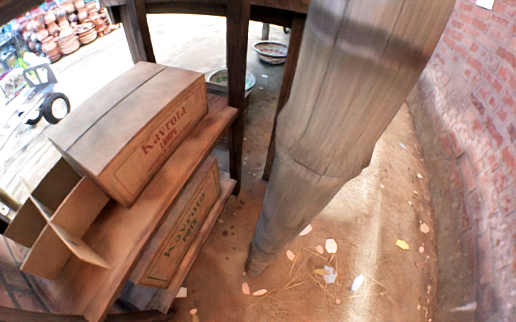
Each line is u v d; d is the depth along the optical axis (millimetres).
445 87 1014
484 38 553
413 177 1034
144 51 468
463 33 764
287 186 127
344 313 595
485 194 528
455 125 864
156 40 2119
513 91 385
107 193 309
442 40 1049
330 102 72
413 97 1497
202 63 1685
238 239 776
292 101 95
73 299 200
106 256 259
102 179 237
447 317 441
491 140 546
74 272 229
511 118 410
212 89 1153
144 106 320
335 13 51
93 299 211
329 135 83
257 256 328
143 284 371
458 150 800
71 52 2015
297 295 645
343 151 86
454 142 849
